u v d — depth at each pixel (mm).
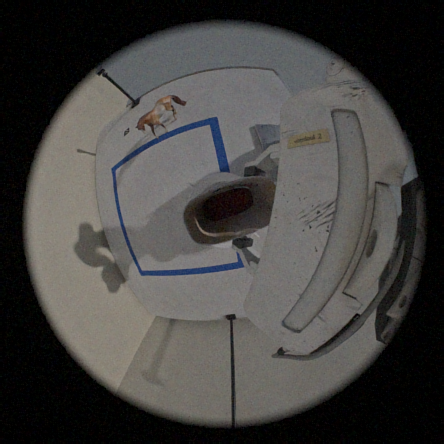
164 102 182
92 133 222
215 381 170
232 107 285
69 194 178
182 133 315
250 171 91
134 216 389
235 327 521
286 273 53
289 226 54
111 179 347
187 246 414
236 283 452
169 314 540
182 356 315
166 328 522
